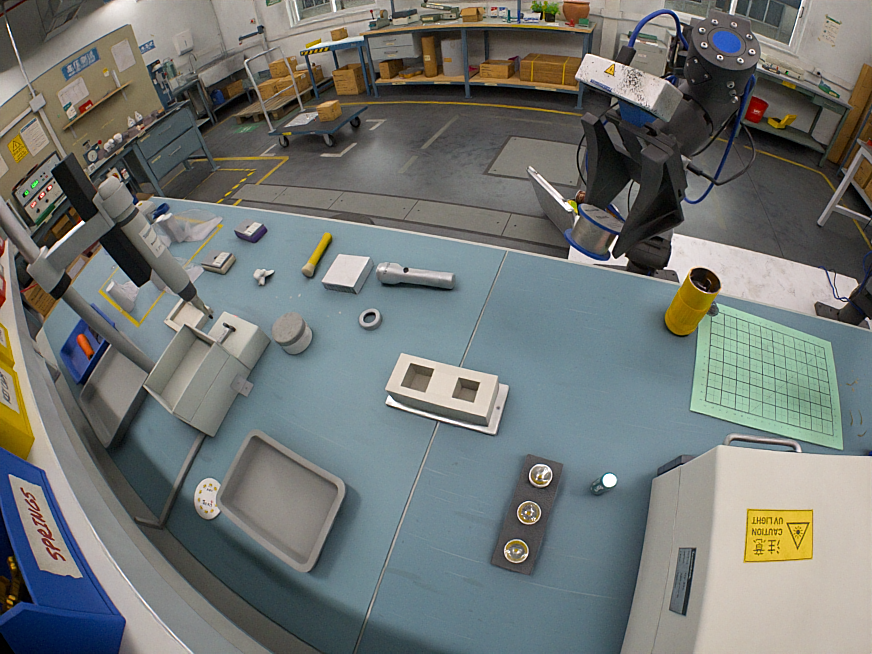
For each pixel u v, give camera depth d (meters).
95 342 0.449
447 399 0.404
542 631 0.267
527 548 0.308
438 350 0.502
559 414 0.442
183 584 0.192
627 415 0.439
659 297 0.571
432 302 0.559
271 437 0.396
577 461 0.401
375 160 2.404
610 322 0.538
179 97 3.244
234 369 0.422
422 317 0.540
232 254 0.617
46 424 0.062
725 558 0.185
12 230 0.113
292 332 0.467
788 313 0.548
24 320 0.112
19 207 0.833
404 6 3.108
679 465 0.320
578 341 0.515
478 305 0.557
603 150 0.308
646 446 0.410
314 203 2.062
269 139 2.902
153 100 1.964
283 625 0.234
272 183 2.283
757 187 2.303
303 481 0.360
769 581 0.166
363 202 2.044
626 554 0.323
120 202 0.228
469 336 0.519
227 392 0.409
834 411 0.413
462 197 2.059
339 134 2.787
